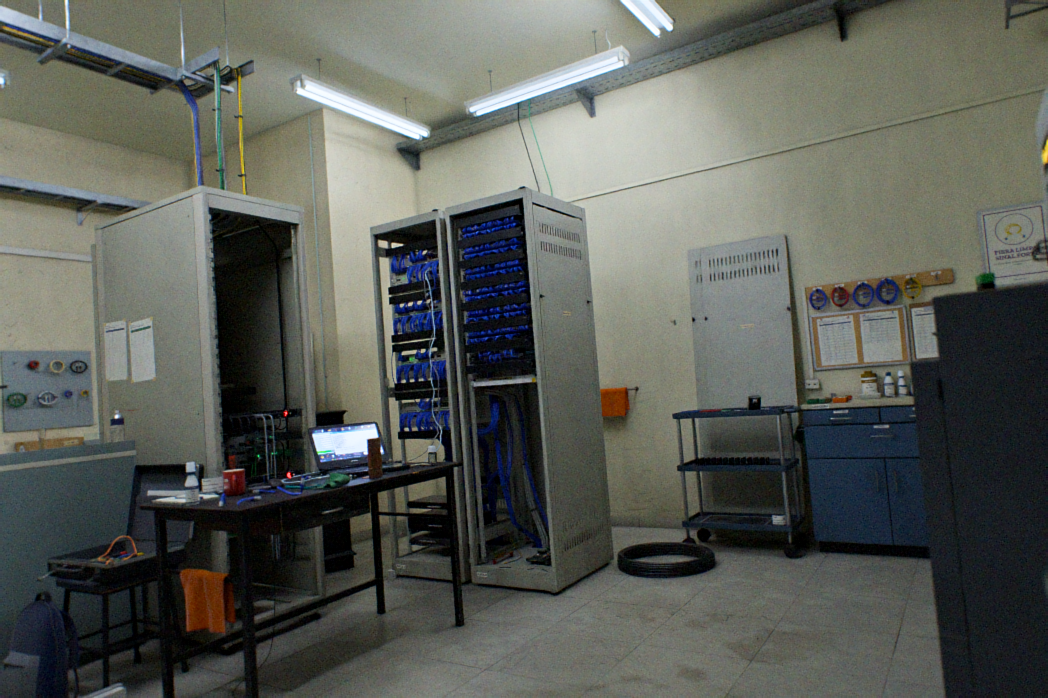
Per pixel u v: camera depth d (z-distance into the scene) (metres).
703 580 3.647
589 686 2.488
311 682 2.713
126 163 5.902
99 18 3.975
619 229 5.169
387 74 4.941
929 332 4.075
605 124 5.235
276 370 3.742
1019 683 1.569
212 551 3.110
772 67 4.581
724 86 4.751
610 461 5.202
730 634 2.874
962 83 4.009
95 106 5.091
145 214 3.412
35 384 5.162
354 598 3.810
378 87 5.137
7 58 4.331
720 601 3.294
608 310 5.215
